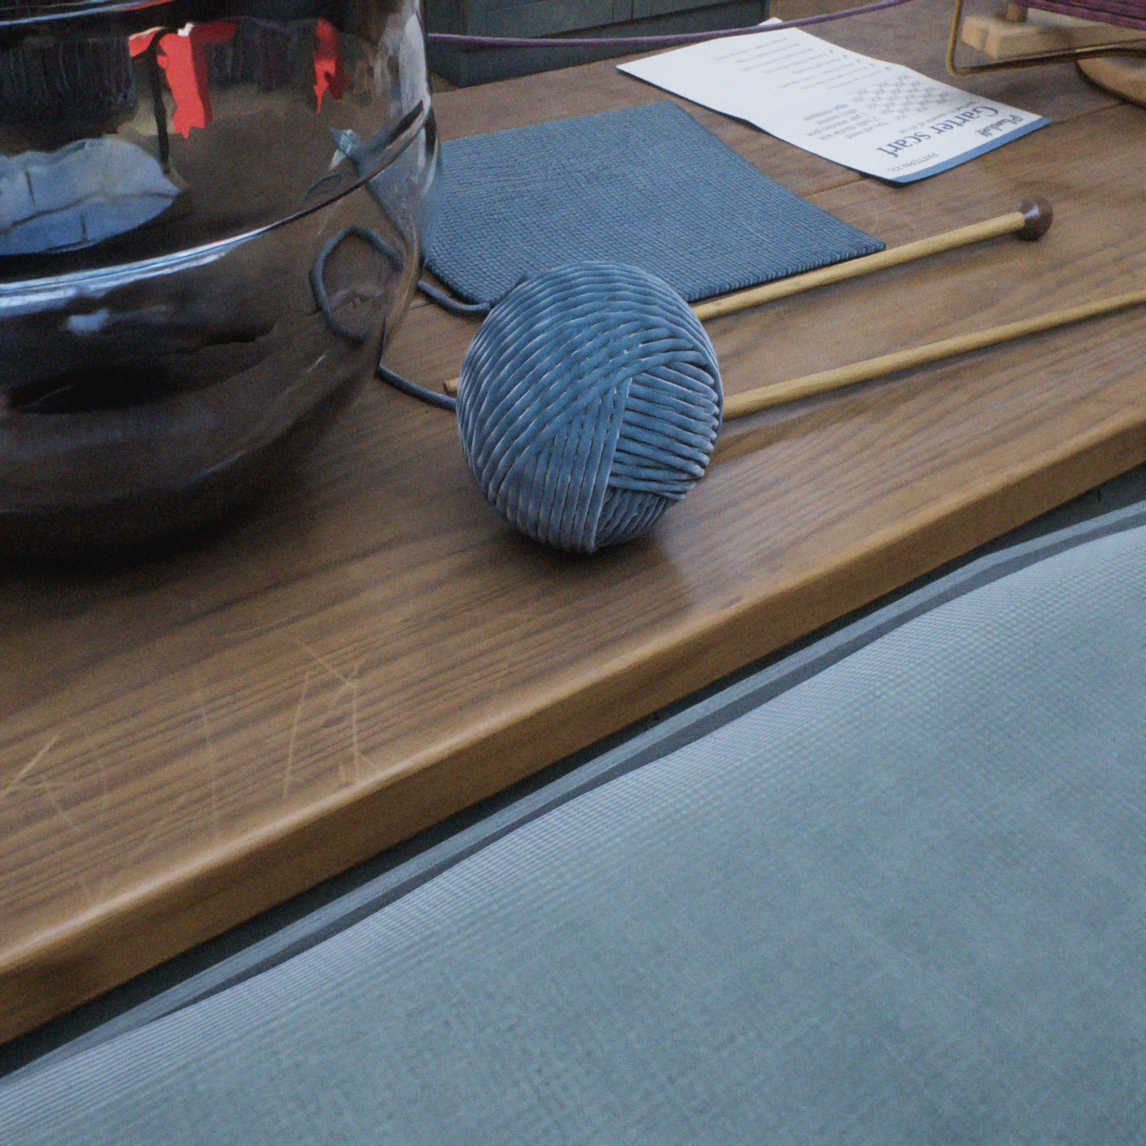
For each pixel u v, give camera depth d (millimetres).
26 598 390
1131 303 559
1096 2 695
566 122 701
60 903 306
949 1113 165
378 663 374
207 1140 157
